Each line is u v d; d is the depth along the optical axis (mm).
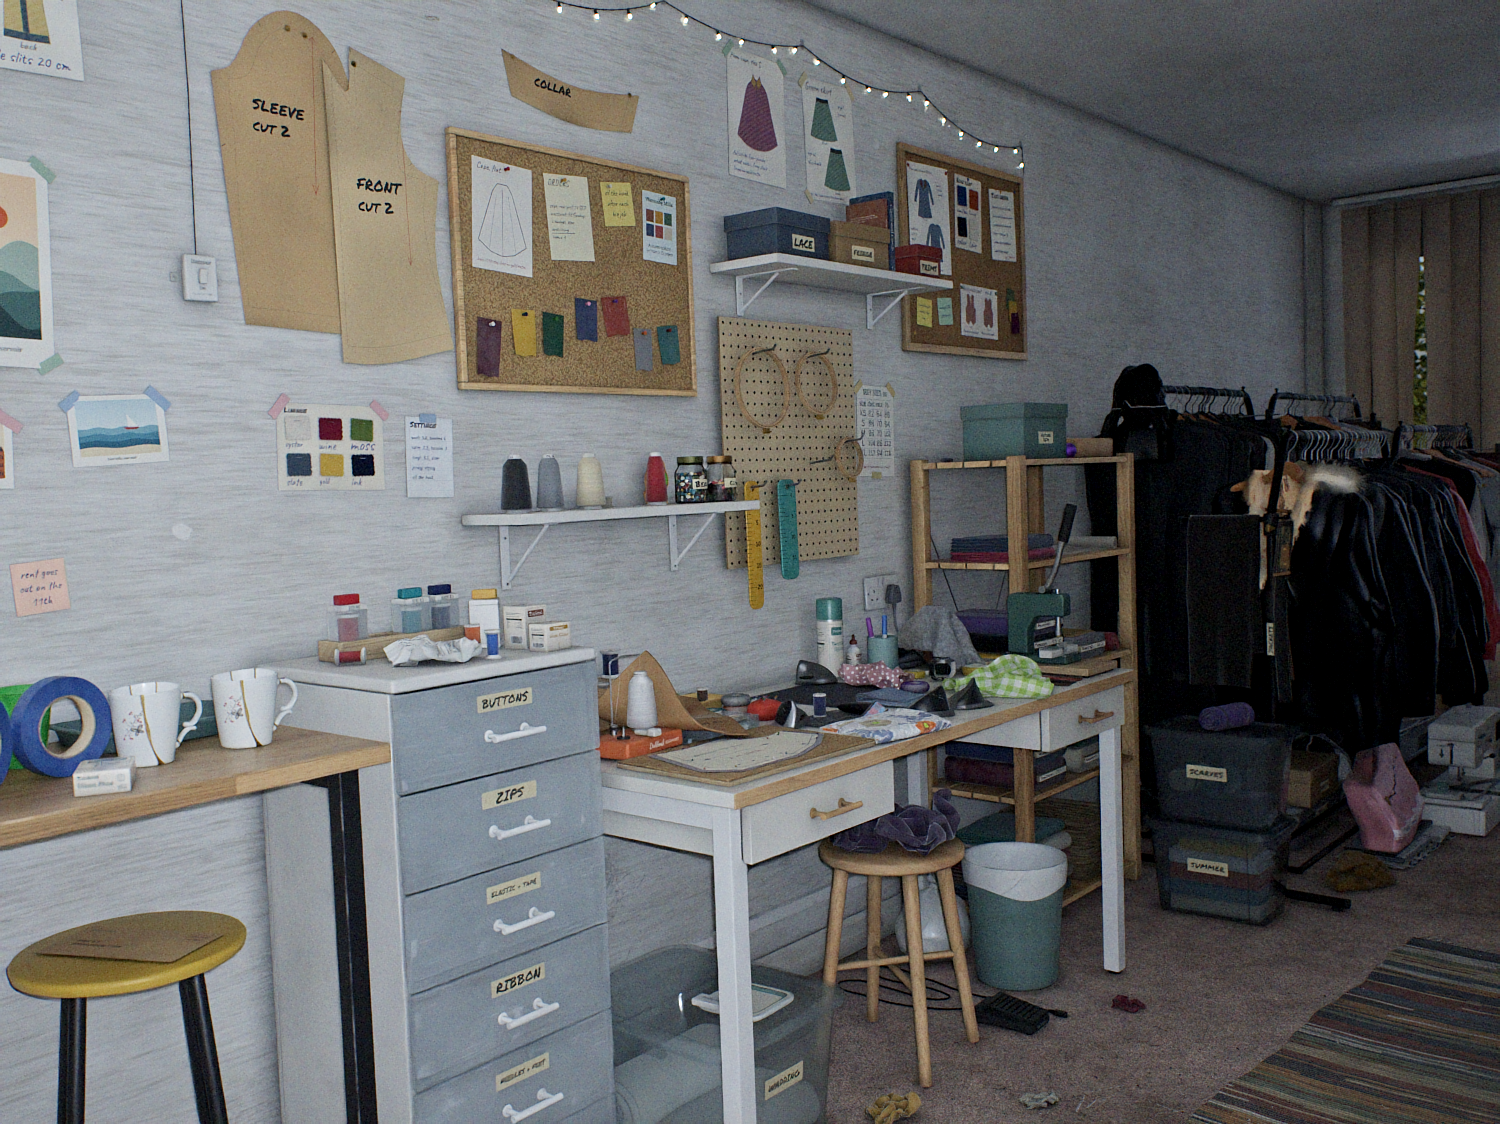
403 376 2461
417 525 2488
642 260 2906
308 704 2125
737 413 3136
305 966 2186
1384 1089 2657
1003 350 4096
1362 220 6123
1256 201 5727
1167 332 5042
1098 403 4612
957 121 3900
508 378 2629
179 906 2148
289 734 1984
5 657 1946
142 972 1751
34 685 1717
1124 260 4754
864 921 3566
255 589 2243
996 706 2845
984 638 3665
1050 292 4341
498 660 2154
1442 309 5935
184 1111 2159
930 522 3705
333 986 2136
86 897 2038
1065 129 4406
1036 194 4263
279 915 2227
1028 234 4226
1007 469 3501
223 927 1922
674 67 2996
